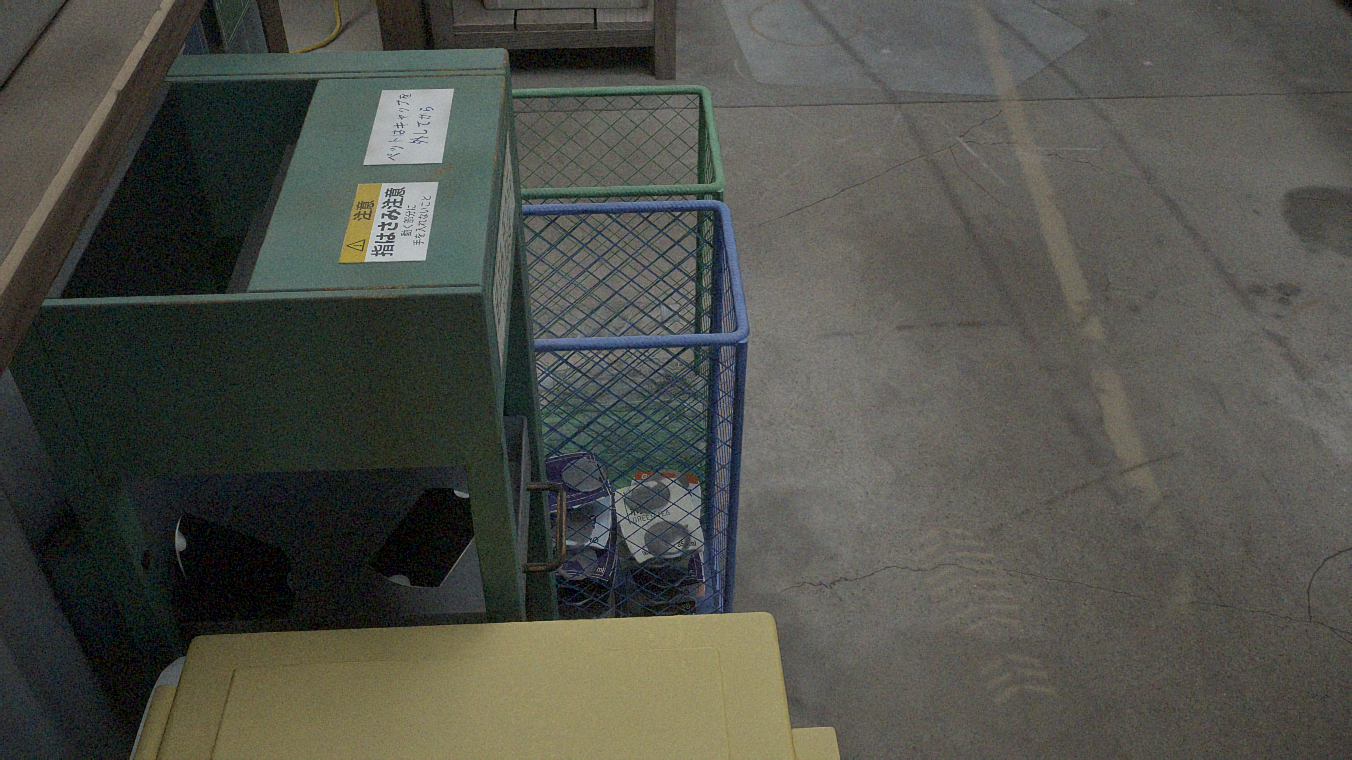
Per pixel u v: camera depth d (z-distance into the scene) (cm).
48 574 85.9
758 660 82.2
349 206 75.5
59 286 69.3
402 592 99.8
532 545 119.2
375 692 79.4
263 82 88.1
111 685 95.5
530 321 106.1
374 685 79.8
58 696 86.2
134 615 85.2
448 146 81.0
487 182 77.6
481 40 259.7
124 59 34.9
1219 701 147.9
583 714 78.2
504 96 87.2
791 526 168.9
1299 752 142.7
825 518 170.1
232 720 77.8
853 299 207.9
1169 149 245.4
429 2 252.8
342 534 104.6
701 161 158.2
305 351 70.9
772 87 264.6
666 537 140.5
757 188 234.1
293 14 291.5
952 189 234.0
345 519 105.9
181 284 88.0
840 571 163.0
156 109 84.6
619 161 241.5
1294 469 177.6
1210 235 222.6
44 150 31.1
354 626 91.5
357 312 69.3
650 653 81.7
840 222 225.5
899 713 146.5
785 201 230.7
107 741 92.0
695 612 148.0
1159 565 163.9
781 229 223.7
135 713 99.1
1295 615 157.7
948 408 187.3
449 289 69.1
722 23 288.4
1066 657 152.6
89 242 72.8
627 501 144.7
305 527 105.1
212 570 93.5
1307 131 250.9
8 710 77.9
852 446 180.9
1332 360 196.1
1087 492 174.0
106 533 79.8
